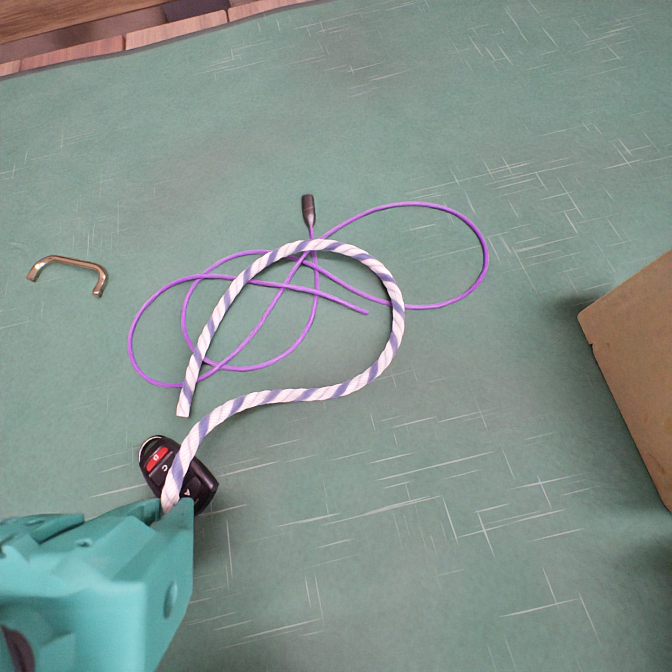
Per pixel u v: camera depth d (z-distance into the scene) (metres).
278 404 0.261
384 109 0.371
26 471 0.260
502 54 0.386
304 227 0.321
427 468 0.235
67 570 0.094
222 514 0.236
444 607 0.206
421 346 0.268
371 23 0.430
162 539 0.120
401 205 0.318
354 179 0.337
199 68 0.428
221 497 0.240
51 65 0.459
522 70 0.373
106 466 0.256
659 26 0.378
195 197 0.348
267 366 0.273
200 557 0.228
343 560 0.220
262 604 0.215
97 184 0.368
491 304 0.275
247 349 0.280
